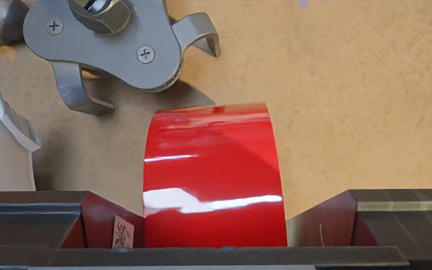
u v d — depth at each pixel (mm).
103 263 52
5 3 219
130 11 188
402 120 227
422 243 62
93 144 235
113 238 90
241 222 129
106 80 238
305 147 228
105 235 85
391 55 231
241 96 233
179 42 190
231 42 237
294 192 226
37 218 69
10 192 74
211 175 133
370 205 71
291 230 134
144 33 187
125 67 186
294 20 236
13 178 185
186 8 240
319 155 227
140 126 234
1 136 175
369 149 226
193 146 140
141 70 186
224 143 140
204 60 237
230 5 239
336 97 230
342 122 229
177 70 186
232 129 145
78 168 234
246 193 130
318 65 233
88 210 74
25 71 241
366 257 53
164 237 129
